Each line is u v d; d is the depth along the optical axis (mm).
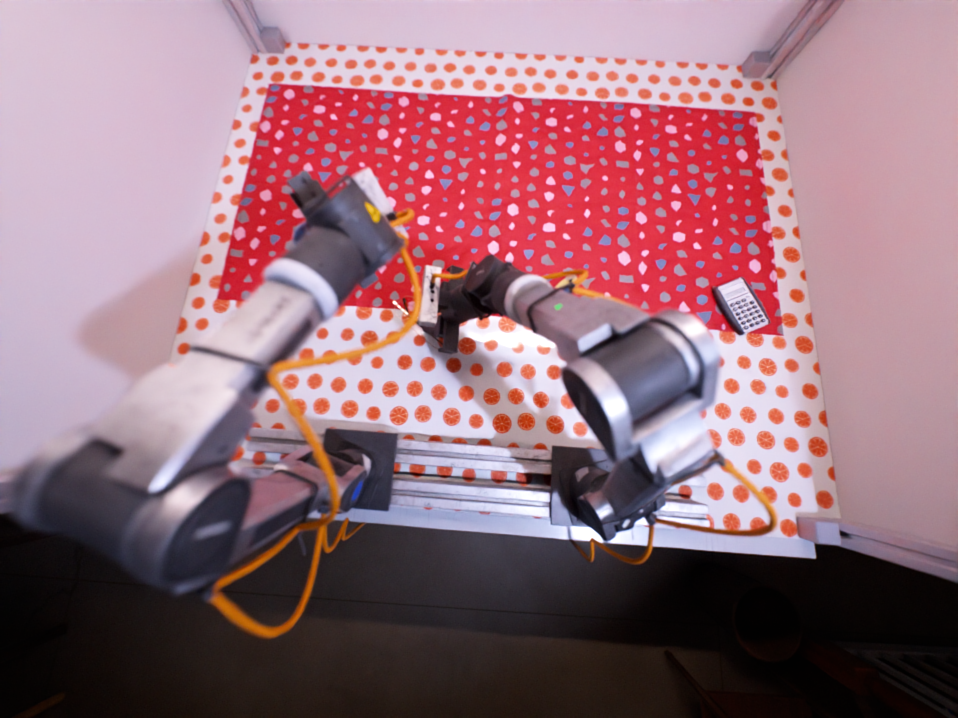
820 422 645
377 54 845
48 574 1296
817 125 704
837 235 650
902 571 1273
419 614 1258
